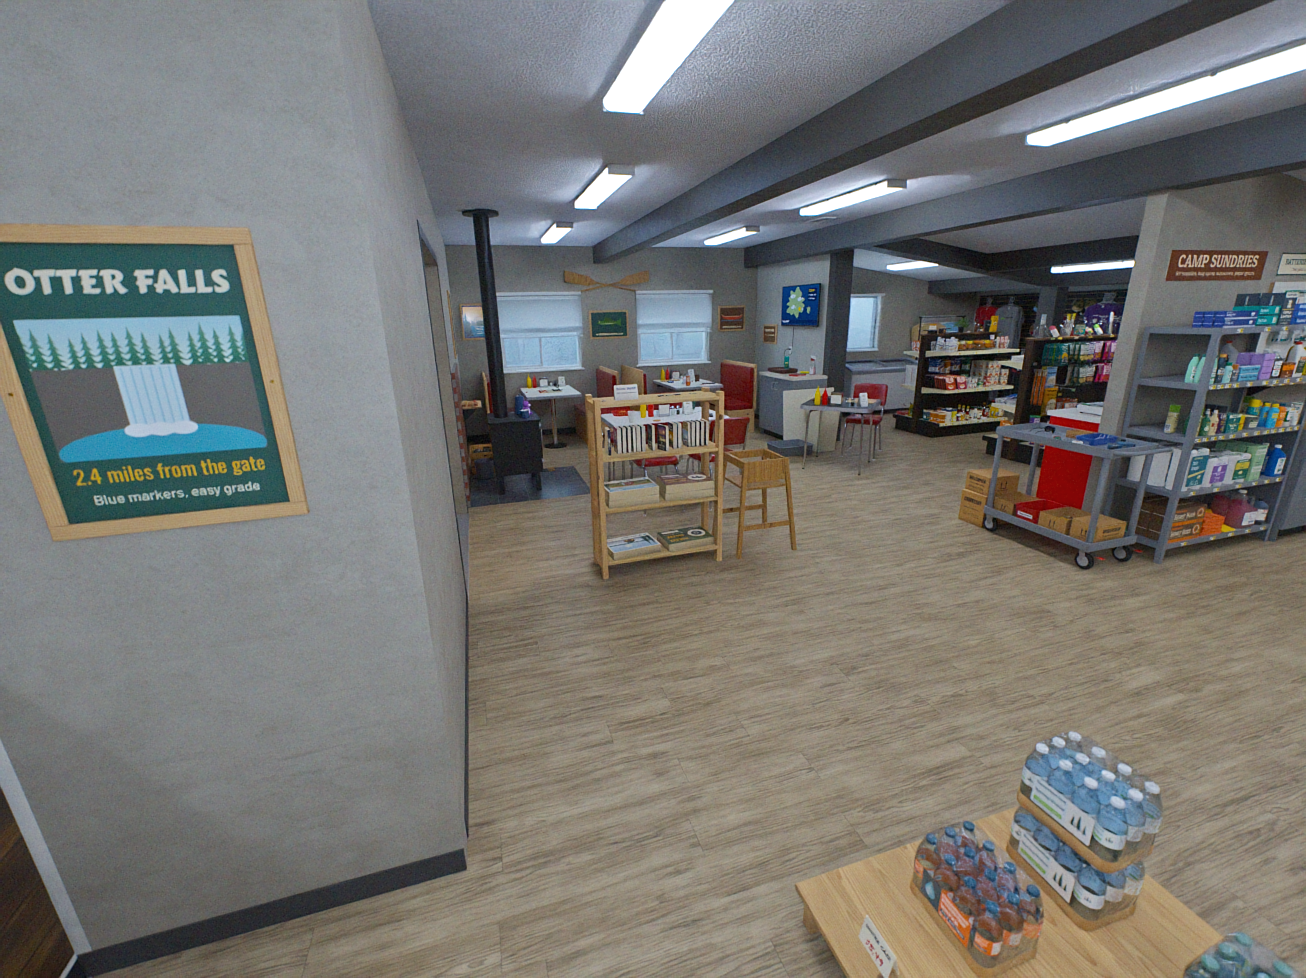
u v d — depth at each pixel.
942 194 5.051
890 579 3.805
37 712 1.374
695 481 3.977
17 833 1.407
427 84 2.418
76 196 1.145
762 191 3.571
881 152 2.745
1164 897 1.594
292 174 1.240
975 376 8.124
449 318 6.340
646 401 3.661
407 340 1.863
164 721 1.467
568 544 4.519
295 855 1.680
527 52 2.148
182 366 1.269
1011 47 1.888
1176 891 1.748
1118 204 4.892
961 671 2.828
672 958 1.600
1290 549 4.112
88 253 1.169
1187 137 3.404
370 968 1.594
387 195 1.757
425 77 2.348
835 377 7.551
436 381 3.043
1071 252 6.356
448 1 1.790
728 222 6.332
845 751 2.334
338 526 1.466
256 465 1.366
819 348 7.654
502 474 5.765
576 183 4.291
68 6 1.069
